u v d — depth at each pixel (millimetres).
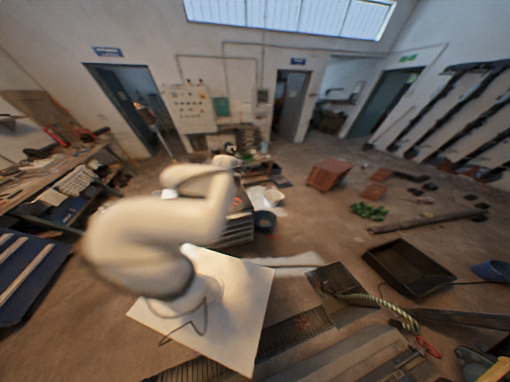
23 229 1341
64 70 2040
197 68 2417
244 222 976
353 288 1293
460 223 1737
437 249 1455
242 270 583
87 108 2428
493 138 2133
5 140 1554
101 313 1044
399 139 3164
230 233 1114
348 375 712
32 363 853
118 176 2709
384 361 749
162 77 2384
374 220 1758
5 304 902
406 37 2777
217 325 447
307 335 961
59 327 983
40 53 1875
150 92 4388
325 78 5108
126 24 1883
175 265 210
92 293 1147
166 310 478
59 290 1165
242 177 2666
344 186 2409
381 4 2479
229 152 601
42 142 1900
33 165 1474
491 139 2145
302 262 1349
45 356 876
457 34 2270
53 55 1915
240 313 471
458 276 1244
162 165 3102
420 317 900
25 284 1007
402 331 962
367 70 3869
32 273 1056
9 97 1674
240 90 2852
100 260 160
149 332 961
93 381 800
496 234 1604
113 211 181
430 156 2773
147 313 472
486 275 1192
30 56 1871
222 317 463
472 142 2426
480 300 1102
